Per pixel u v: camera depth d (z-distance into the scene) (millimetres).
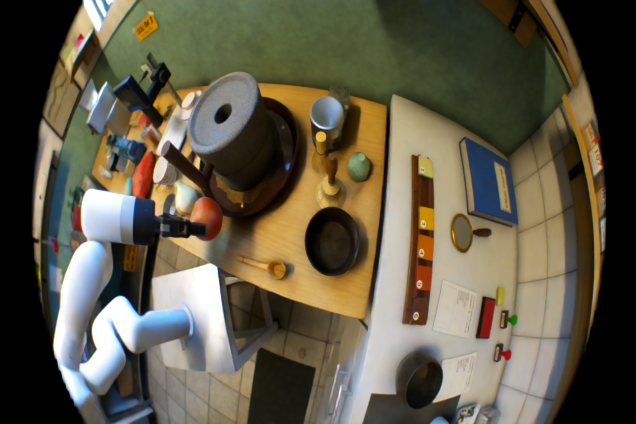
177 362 475
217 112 352
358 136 515
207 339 508
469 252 372
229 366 486
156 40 369
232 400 1010
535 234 270
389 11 291
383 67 433
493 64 243
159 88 397
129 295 1009
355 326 587
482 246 372
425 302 331
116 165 501
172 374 1024
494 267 354
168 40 389
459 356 308
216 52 475
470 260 367
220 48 461
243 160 365
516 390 160
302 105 551
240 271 436
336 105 422
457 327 328
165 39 380
